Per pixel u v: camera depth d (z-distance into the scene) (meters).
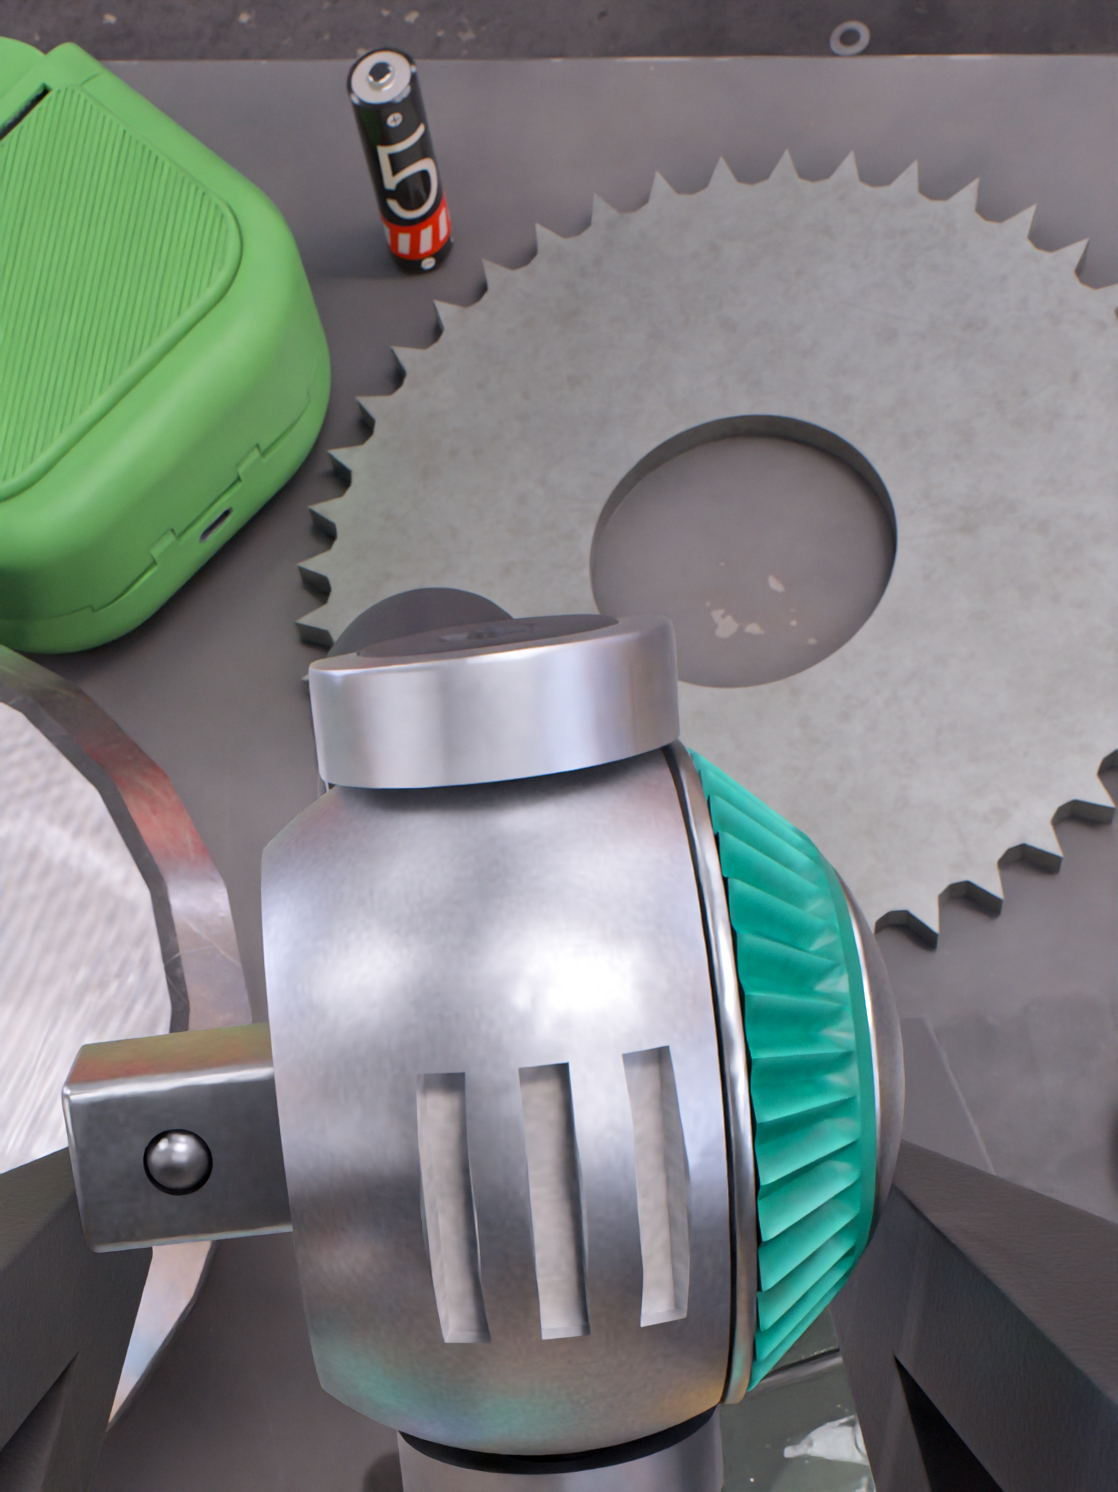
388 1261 0.109
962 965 0.435
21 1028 0.355
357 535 0.477
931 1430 0.125
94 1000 0.359
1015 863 0.437
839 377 0.459
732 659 0.459
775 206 0.471
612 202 0.488
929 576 0.446
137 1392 0.377
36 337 0.451
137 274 0.448
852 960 0.111
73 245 0.453
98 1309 0.137
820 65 0.483
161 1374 0.455
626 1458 0.125
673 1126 0.106
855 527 0.459
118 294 0.448
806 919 0.110
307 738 0.478
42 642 0.478
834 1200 0.113
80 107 0.459
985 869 0.431
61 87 0.462
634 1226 0.106
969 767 0.436
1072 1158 0.422
